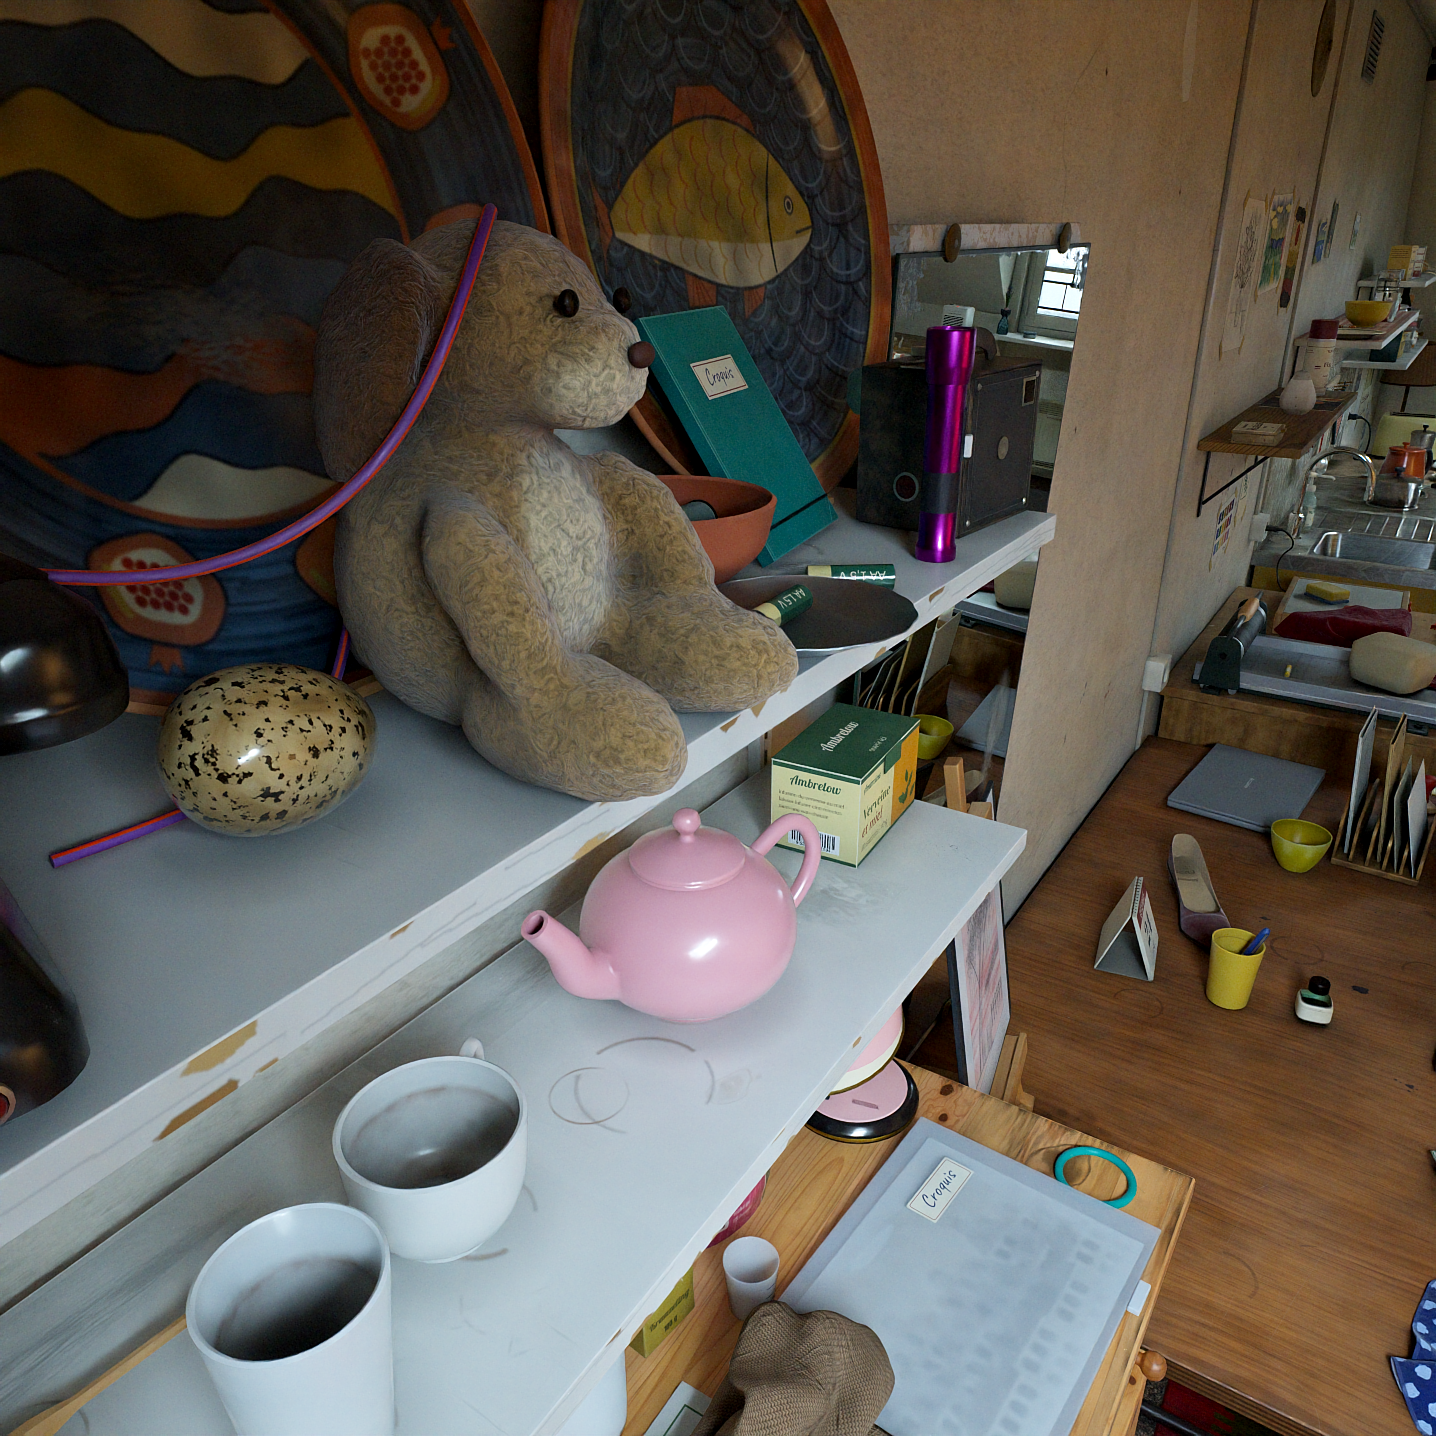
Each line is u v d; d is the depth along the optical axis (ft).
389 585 1.312
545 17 1.897
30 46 1.329
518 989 2.384
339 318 1.198
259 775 1.122
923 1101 3.799
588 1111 2.053
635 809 1.385
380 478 1.317
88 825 1.273
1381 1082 5.073
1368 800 6.803
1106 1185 3.461
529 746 1.256
